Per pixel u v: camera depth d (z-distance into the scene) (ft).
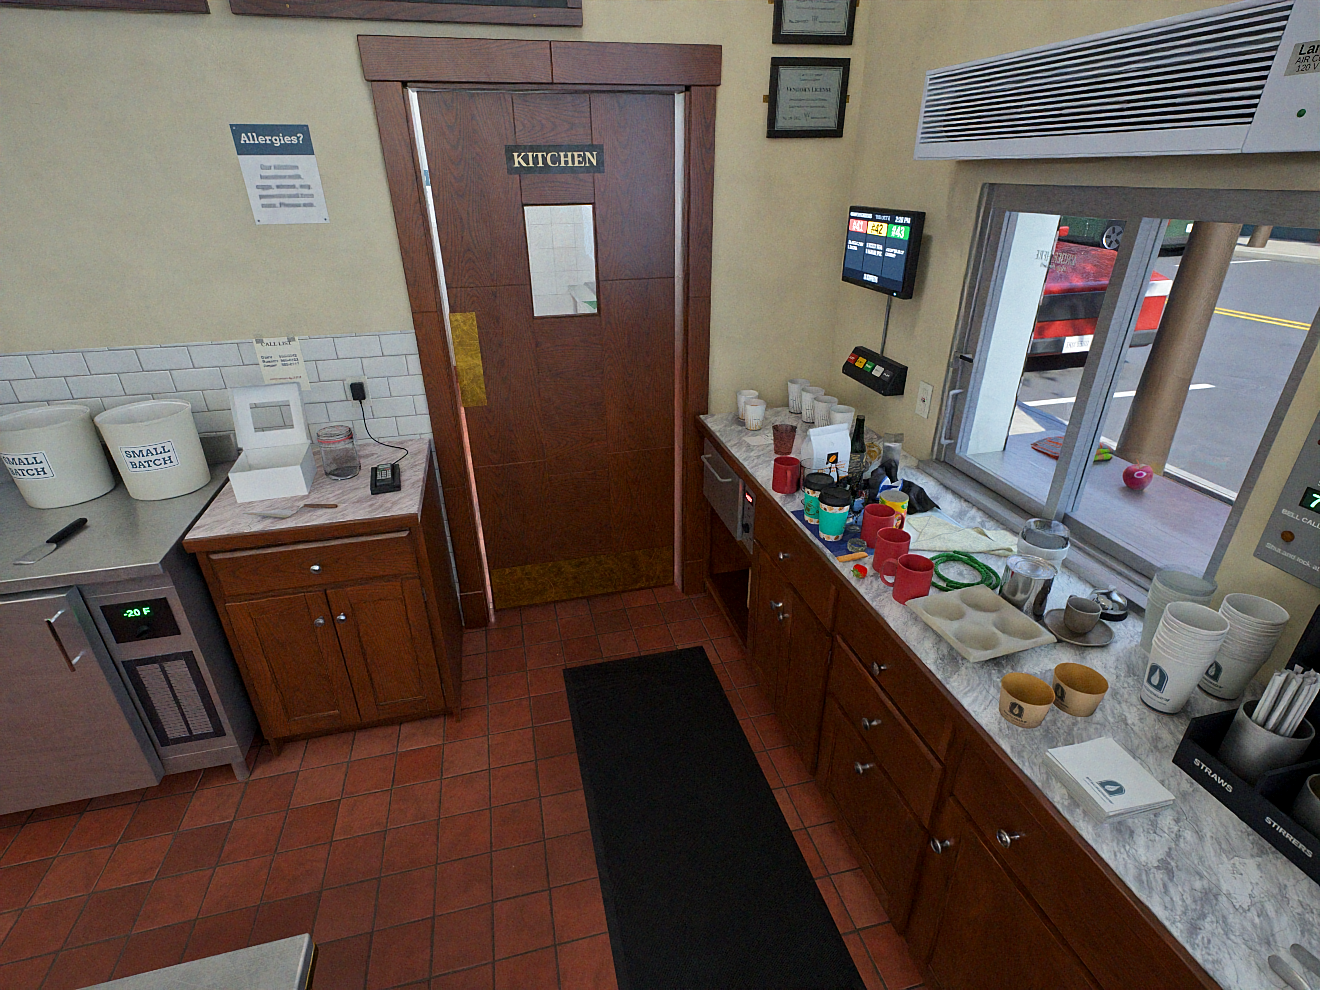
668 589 10.635
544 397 8.808
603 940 5.842
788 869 6.379
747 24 7.354
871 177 7.923
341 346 7.792
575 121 7.516
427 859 6.543
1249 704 3.604
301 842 6.730
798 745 7.089
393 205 7.231
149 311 7.198
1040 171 5.566
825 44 7.598
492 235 7.817
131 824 6.957
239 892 6.284
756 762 7.530
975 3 6.054
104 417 6.928
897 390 7.739
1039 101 4.714
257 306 7.413
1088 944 3.496
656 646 9.372
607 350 8.733
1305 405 3.945
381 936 5.901
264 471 6.812
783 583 6.957
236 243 7.114
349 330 7.738
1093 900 3.426
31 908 6.195
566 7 6.789
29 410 7.046
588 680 8.741
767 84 7.659
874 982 5.527
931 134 5.841
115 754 6.546
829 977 5.541
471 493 9.120
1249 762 3.502
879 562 5.508
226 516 6.603
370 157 7.062
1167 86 3.858
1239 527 4.375
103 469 7.139
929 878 4.901
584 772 7.431
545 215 19.547
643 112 7.636
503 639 9.560
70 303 7.005
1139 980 3.216
